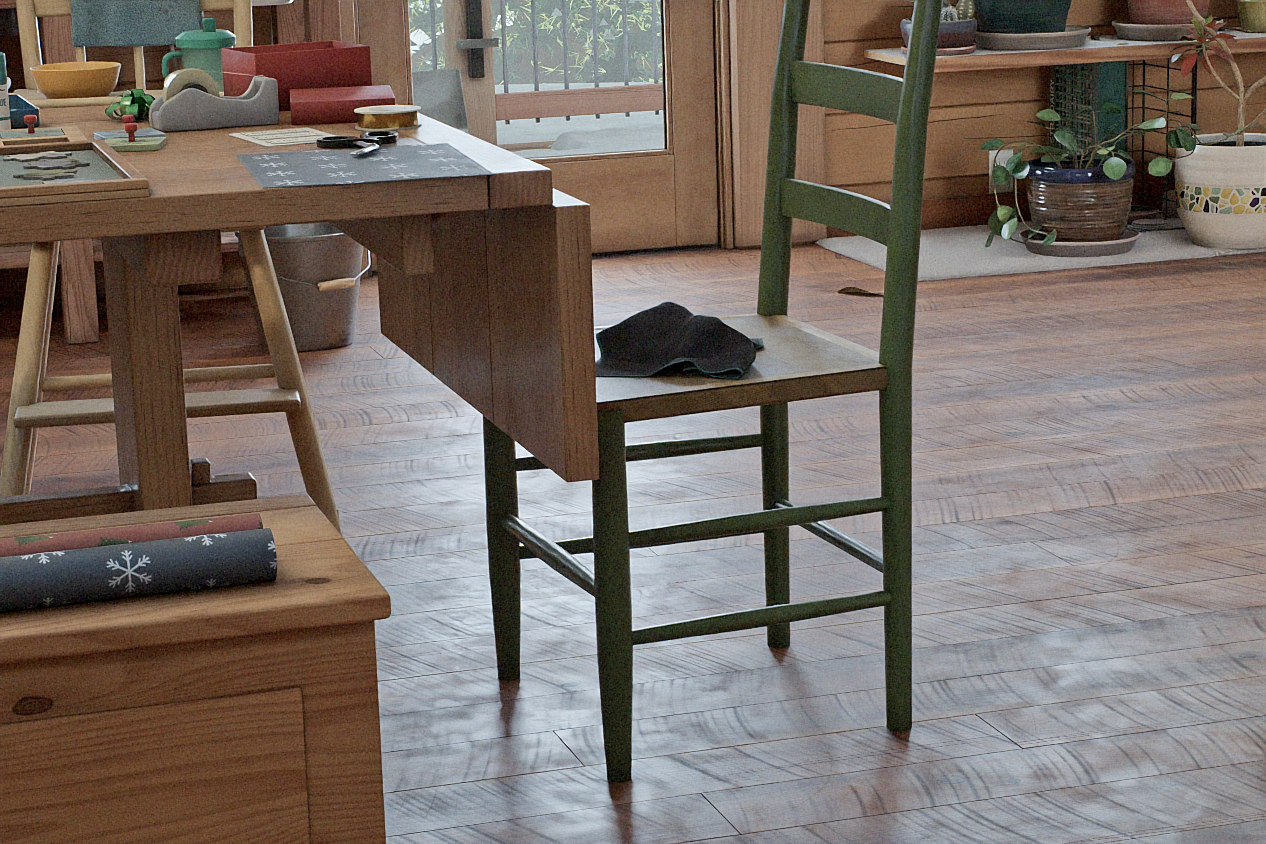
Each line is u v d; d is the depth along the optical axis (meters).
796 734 3.424
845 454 4.875
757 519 3.290
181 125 3.347
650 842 3.084
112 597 2.444
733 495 4.611
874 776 3.269
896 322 3.310
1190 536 4.272
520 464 3.618
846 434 5.028
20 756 2.403
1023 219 6.801
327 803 2.500
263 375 4.376
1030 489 4.590
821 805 3.181
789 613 3.331
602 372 3.334
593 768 3.326
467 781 3.295
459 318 3.383
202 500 3.321
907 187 3.281
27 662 2.392
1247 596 3.949
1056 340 5.827
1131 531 4.312
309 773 2.489
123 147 3.162
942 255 6.848
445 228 3.410
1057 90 7.230
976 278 6.601
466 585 4.127
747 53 7.027
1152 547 4.217
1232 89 7.507
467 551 4.316
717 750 3.376
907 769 3.290
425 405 5.384
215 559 2.458
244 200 2.807
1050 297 6.322
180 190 2.820
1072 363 5.587
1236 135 6.994
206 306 6.550
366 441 5.092
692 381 3.272
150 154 3.129
